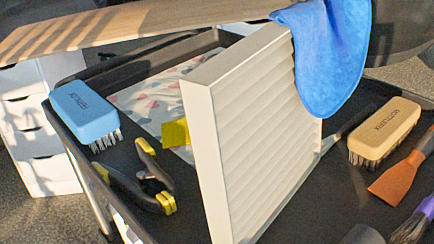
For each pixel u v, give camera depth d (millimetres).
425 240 355
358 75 368
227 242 355
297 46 343
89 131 540
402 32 1913
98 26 1577
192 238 410
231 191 338
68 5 5520
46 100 690
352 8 339
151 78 770
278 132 380
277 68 358
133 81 772
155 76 776
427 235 359
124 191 473
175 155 543
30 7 6066
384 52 1984
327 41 400
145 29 1439
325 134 541
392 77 2386
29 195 1807
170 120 623
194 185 484
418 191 417
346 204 421
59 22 1764
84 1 5549
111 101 708
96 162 514
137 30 1443
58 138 1611
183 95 281
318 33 379
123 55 830
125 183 467
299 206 430
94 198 810
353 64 369
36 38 1594
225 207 324
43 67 1446
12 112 1517
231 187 341
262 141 368
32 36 1638
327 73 396
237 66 282
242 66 301
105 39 1407
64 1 5866
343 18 351
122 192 487
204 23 1405
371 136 456
